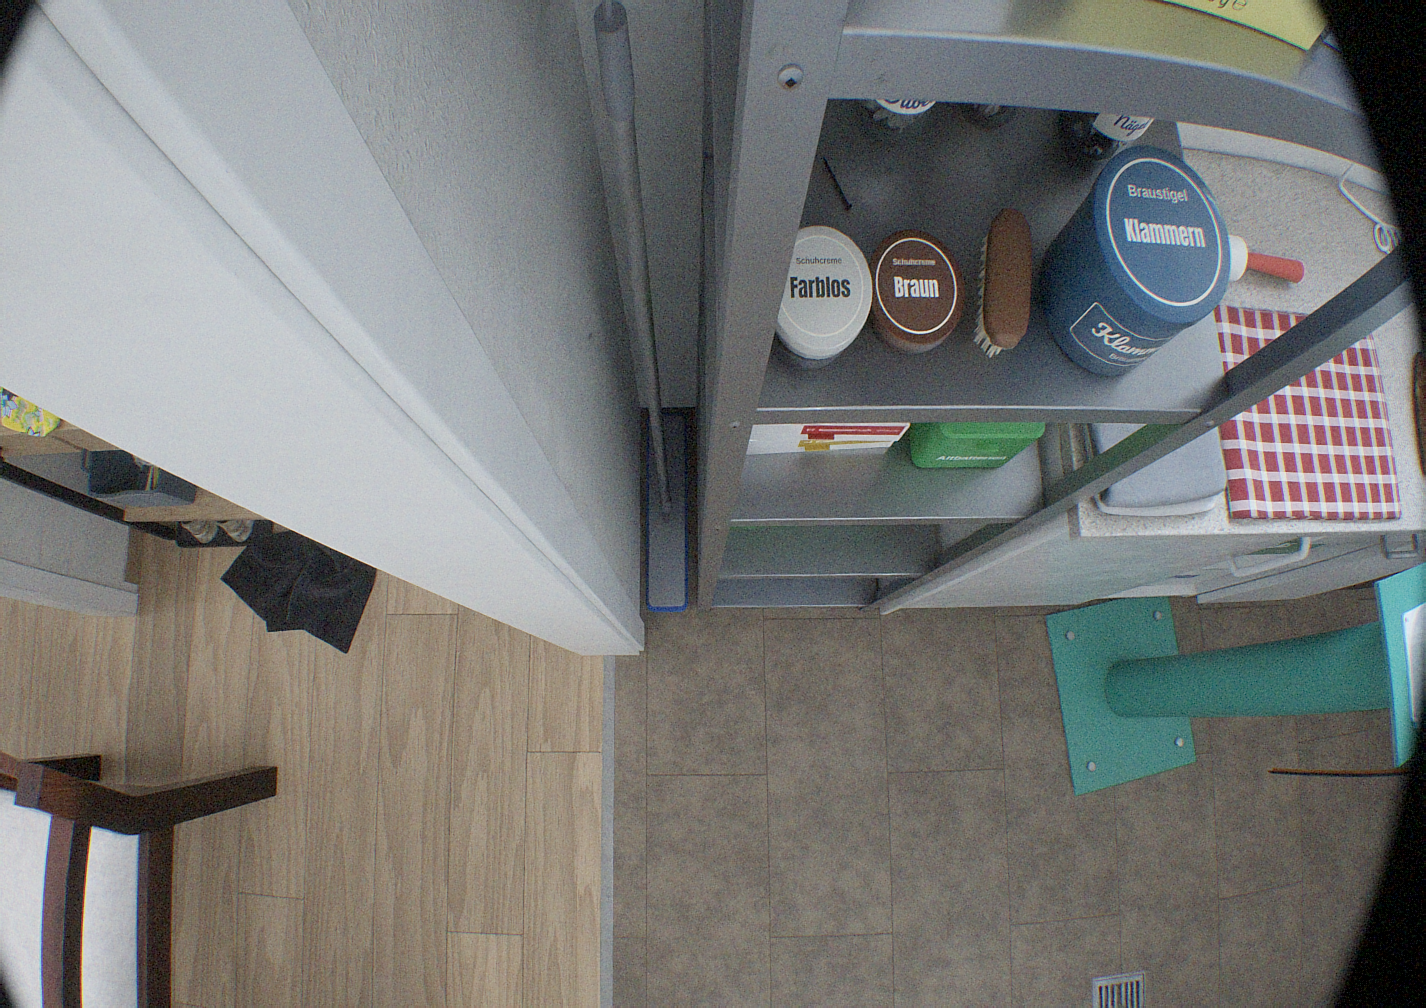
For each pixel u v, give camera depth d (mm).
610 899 1581
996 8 223
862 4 224
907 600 1465
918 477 852
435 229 327
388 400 275
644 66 814
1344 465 794
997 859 1574
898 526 1238
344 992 1555
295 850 1613
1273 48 221
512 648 1685
